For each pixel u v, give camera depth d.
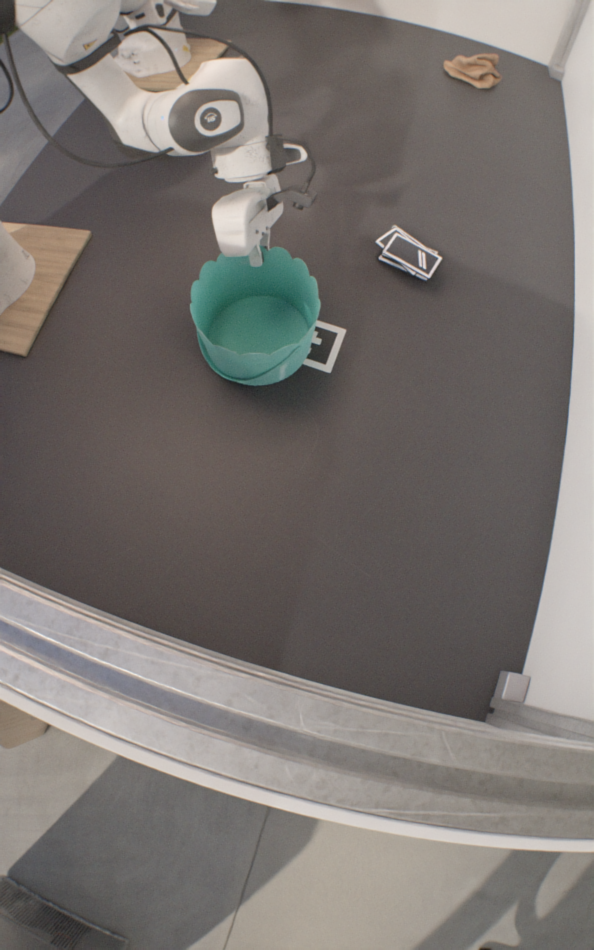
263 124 0.627
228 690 0.187
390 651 0.744
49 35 0.384
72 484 0.803
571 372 0.861
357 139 1.000
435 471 0.811
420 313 0.882
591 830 0.168
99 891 1.314
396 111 1.033
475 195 0.962
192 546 0.781
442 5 1.075
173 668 0.189
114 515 0.791
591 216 0.854
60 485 0.803
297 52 1.104
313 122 1.015
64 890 1.306
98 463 0.812
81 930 1.235
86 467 0.810
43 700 0.184
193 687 0.187
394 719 0.184
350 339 0.867
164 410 0.834
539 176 0.989
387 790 0.177
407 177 0.970
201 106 0.535
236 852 1.372
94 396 0.841
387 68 1.087
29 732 1.332
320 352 0.860
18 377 0.851
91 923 1.255
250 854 1.370
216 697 0.186
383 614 0.757
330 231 0.927
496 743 0.181
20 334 0.859
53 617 0.192
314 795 0.177
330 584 0.768
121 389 0.844
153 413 0.833
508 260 0.919
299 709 0.185
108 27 0.419
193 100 0.529
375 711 0.186
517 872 1.332
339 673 0.736
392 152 0.990
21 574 0.766
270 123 0.609
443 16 1.114
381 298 0.889
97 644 0.190
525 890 1.310
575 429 0.795
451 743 0.181
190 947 1.265
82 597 0.759
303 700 0.186
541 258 0.924
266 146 0.641
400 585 0.768
